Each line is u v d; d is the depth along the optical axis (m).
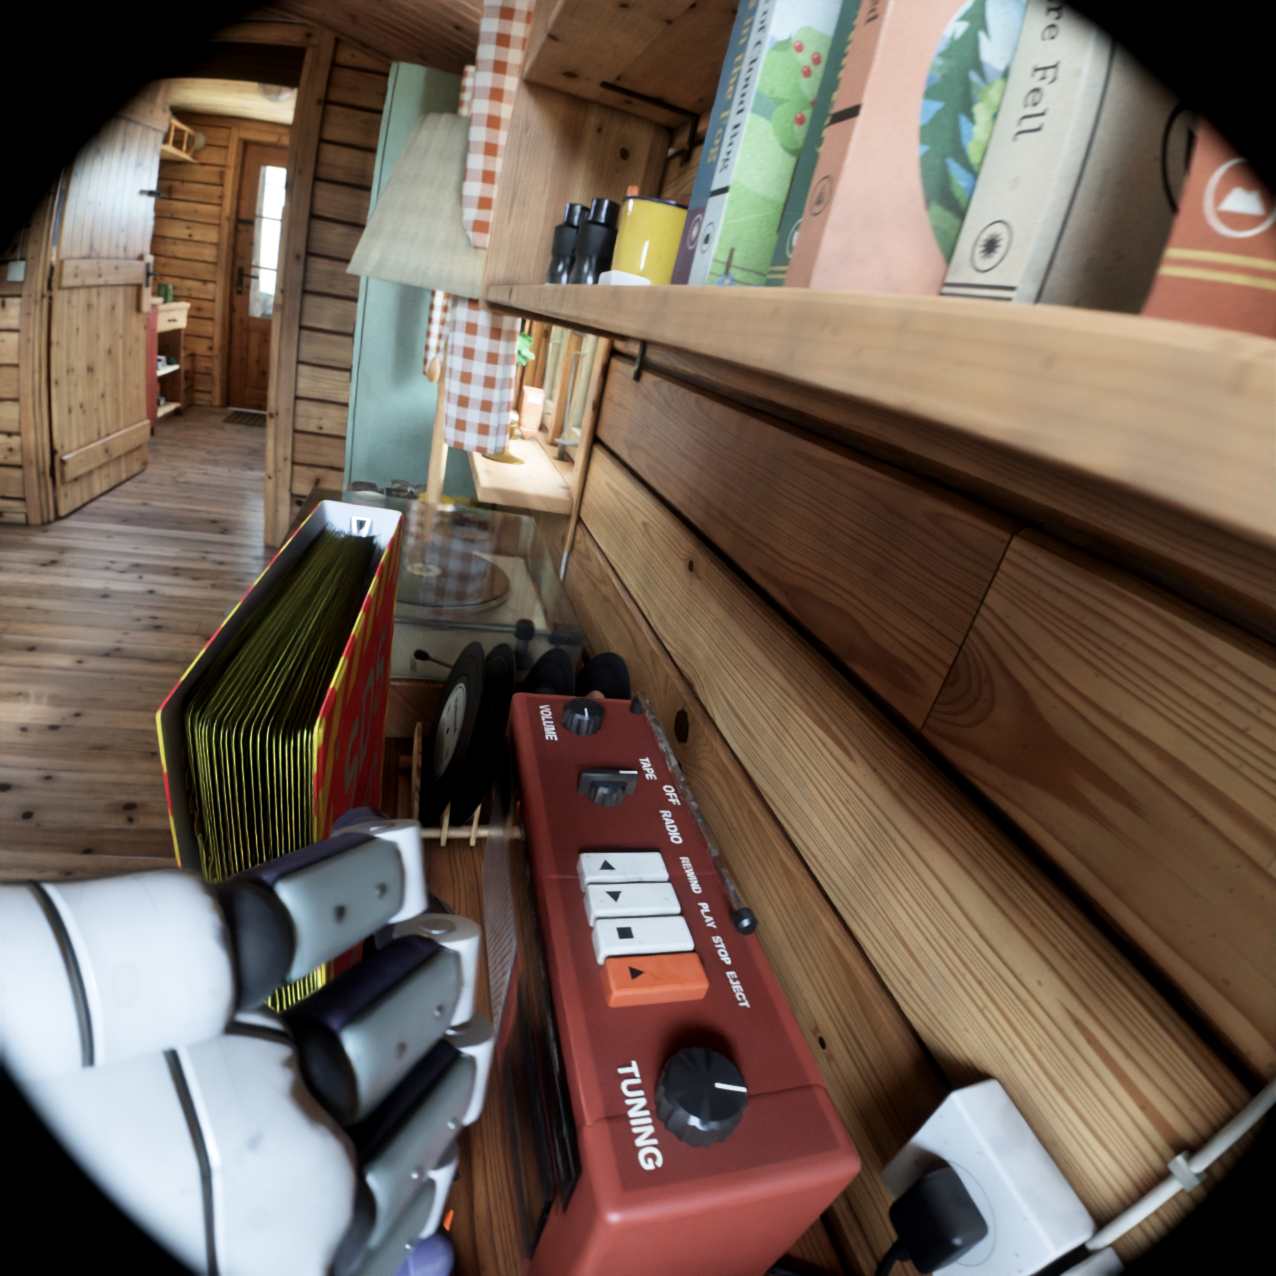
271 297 20.149
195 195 4.240
